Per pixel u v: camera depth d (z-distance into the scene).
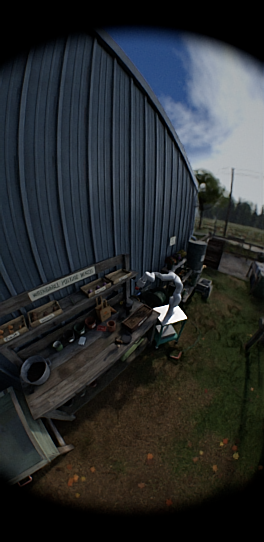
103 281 1.410
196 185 2.999
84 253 1.269
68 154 0.764
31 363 0.836
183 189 2.562
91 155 0.909
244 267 5.076
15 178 0.567
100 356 1.066
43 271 0.978
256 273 3.333
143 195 1.641
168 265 2.570
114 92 0.643
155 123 1.236
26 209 0.702
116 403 1.179
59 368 0.898
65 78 0.335
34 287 0.886
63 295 1.214
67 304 1.061
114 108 0.760
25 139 0.477
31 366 0.815
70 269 1.184
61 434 0.716
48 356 0.985
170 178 2.017
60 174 0.782
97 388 1.195
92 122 0.738
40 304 1.032
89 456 0.551
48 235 0.928
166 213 2.281
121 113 0.859
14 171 0.539
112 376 1.358
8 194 0.575
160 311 1.858
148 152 1.398
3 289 0.734
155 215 1.976
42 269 0.957
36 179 0.680
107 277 1.420
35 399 0.594
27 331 0.739
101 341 1.226
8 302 0.717
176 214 2.571
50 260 1.005
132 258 1.874
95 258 1.368
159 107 1.071
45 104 0.406
